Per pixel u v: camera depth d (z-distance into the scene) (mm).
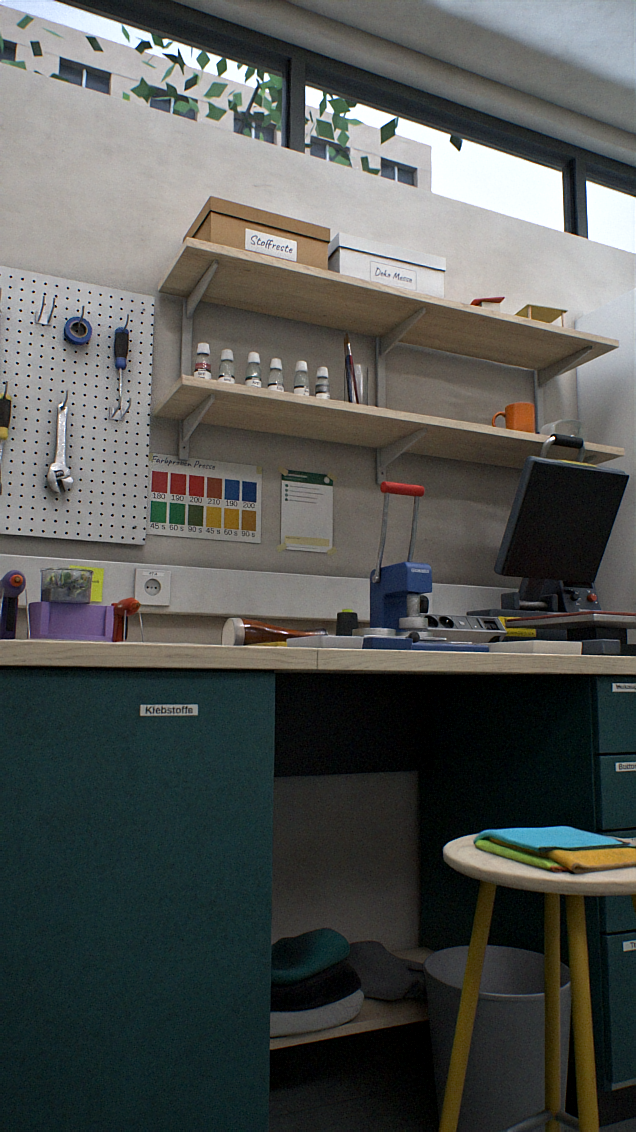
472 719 1992
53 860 1174
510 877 1007
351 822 2118
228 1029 1248
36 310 1916
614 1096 1615
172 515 2015
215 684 1306
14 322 1891
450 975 1699
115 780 1223
